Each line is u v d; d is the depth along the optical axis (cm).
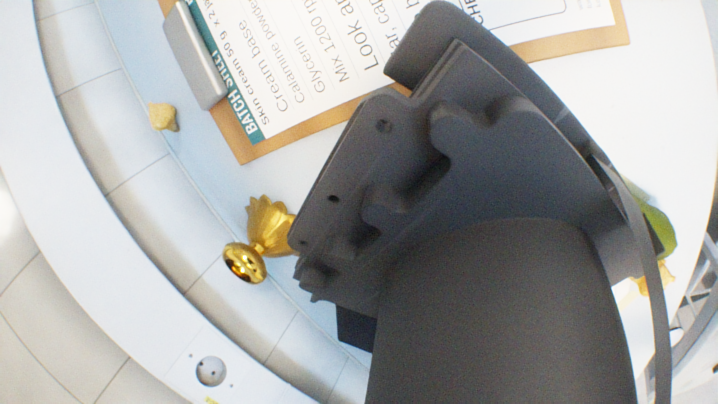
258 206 25.8
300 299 36.7
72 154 15.6
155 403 17.7
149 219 24.6
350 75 14.9
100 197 17.8
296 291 35.6
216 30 16.0
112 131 22.1
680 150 8.4
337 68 14.9
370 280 6.3
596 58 9.1
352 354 43.3
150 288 20.0
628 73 8.5
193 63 17.1
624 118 9.9
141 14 17.9
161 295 20.8
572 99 11.0
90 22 18.4
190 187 29.9
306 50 14.9
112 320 15.8
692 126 7.2
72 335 13.4
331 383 38.4
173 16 15.0
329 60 14.8
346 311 29.0
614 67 8.8
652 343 16.3
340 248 5.9
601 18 7.5
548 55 10.0
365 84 14.9
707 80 5.1
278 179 23.4
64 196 14.5
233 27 15.4
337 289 7.0
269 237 24.6
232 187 27.2
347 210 5.5
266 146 21.0
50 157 13.4
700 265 66.9
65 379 10.6
